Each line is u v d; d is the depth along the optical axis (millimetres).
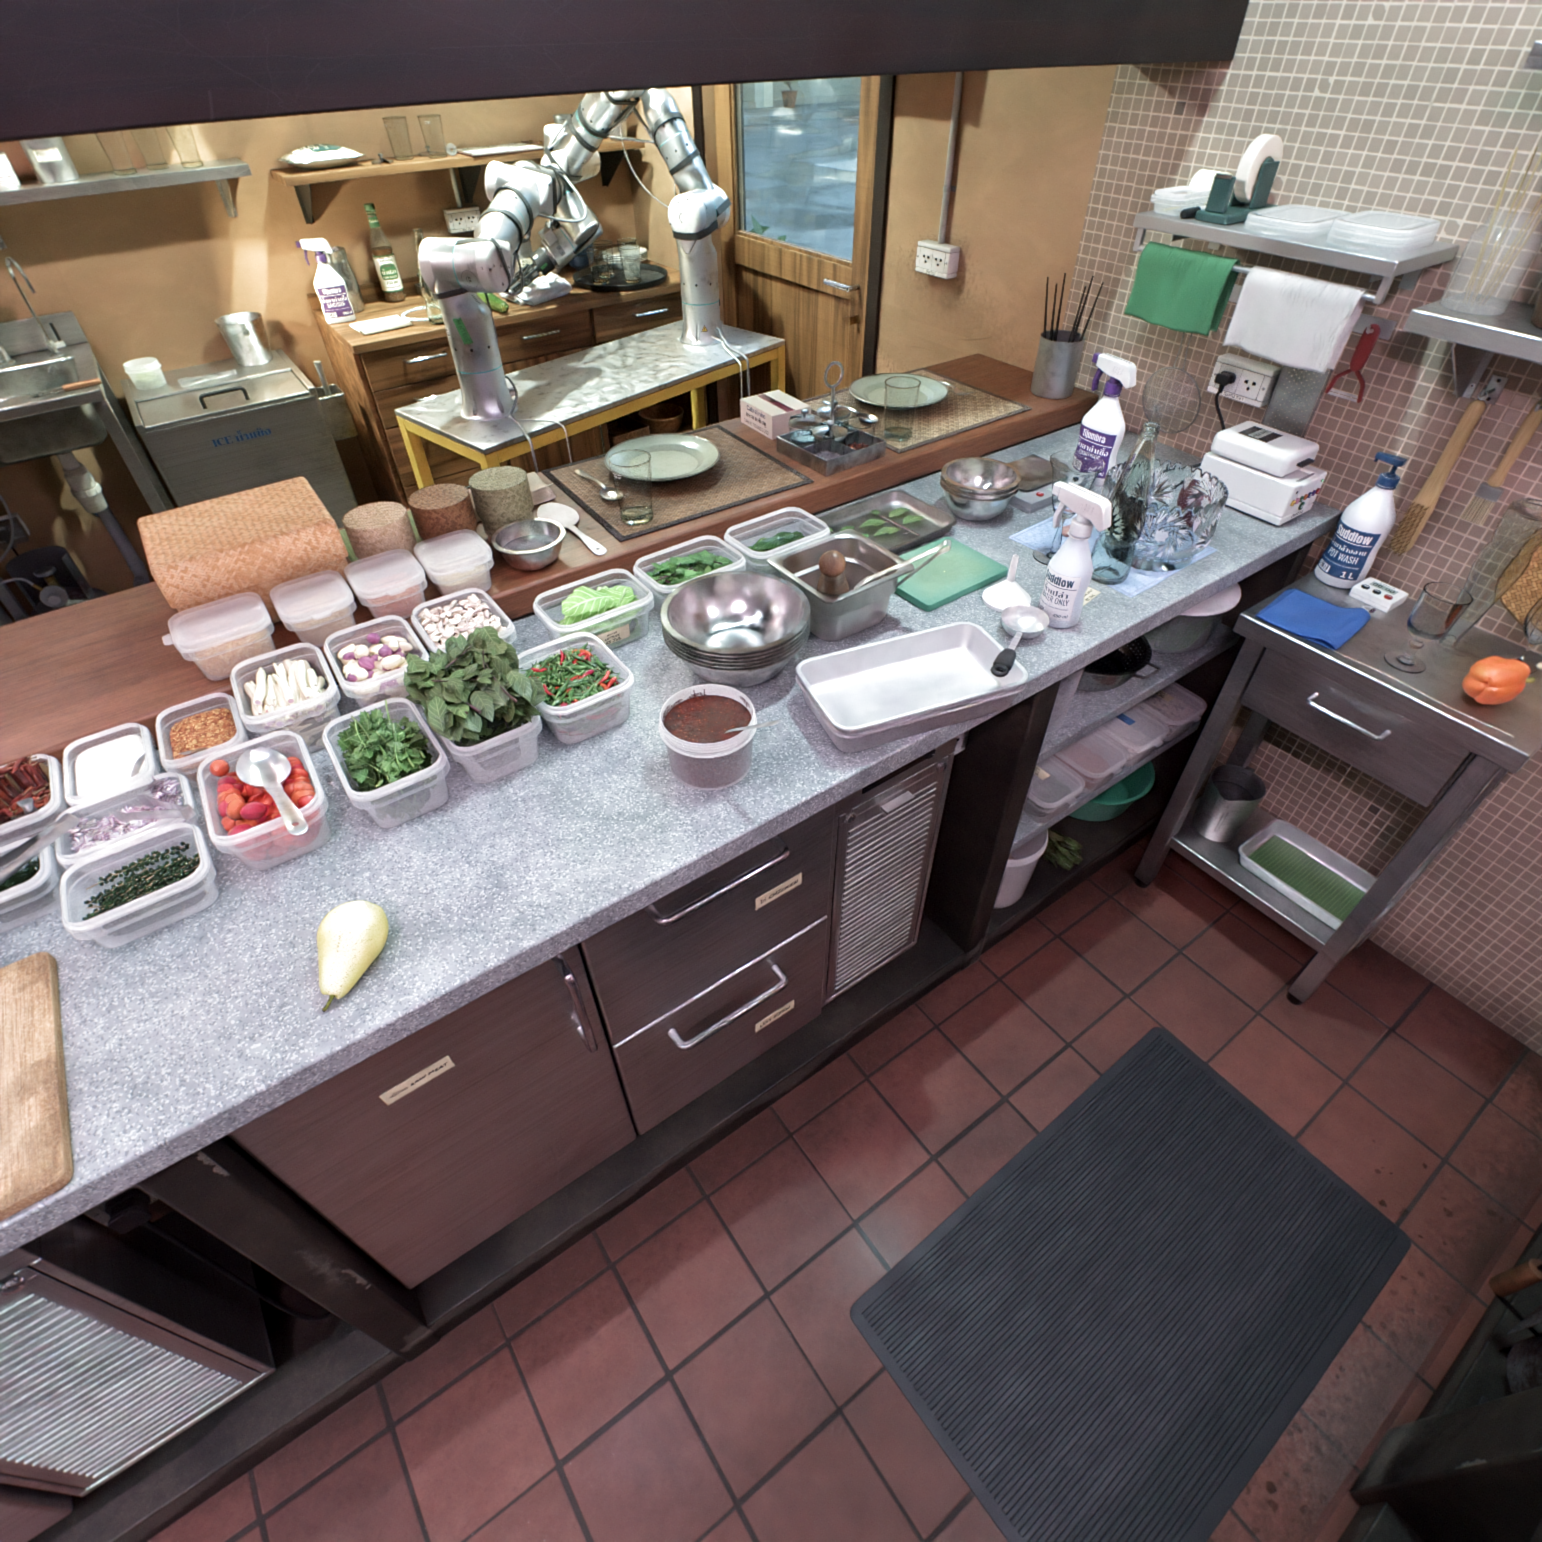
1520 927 1632
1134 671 1562
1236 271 1395
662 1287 1414
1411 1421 1257
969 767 1530
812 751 1094
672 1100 1415
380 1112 964
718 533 1481
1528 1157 1547
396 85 795
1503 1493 949
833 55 1025
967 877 1687
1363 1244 1441
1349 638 1437
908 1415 1278
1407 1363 1311
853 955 1557
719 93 2600
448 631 1161
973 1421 1269
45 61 653
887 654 1190
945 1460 1237
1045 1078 1683
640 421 3513
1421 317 1216
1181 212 1428
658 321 2992
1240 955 1892
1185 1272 1416
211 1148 818
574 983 971
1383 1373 1304
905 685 1172
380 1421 1277
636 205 3186
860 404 1872
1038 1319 1369
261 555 1163
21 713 1086
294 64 743
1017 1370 1316
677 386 2484
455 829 998
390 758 986
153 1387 1029
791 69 1005
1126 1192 1515
